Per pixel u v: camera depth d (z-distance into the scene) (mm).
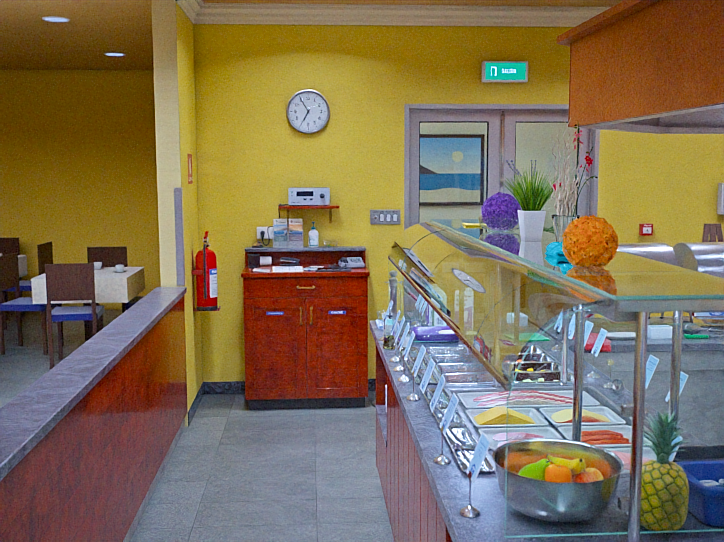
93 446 3136
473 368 3449
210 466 4797
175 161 5330
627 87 3026
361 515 4112
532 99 6227
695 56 2493
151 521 4049
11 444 2317
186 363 5498
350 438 5288
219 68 6051
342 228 6252
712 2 2385
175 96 5280
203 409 5937
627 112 3029
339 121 6154
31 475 2439
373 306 6341
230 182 6156
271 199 6191
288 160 6164
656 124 4390
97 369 3184
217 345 6299
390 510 3720
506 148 6351
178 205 5362
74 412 2889
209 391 6333
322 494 4379
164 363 4679
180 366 5253
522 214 2996
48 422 2539
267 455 4979
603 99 3273
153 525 4004
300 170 6179
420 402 2899
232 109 6093
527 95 6221
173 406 4969
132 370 3837
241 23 6012
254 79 6077
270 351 5832
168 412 4793
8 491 2253
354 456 4957
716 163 6379
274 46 6057
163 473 4689
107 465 3348
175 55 5249
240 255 6227
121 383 3611
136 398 3918
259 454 4997
